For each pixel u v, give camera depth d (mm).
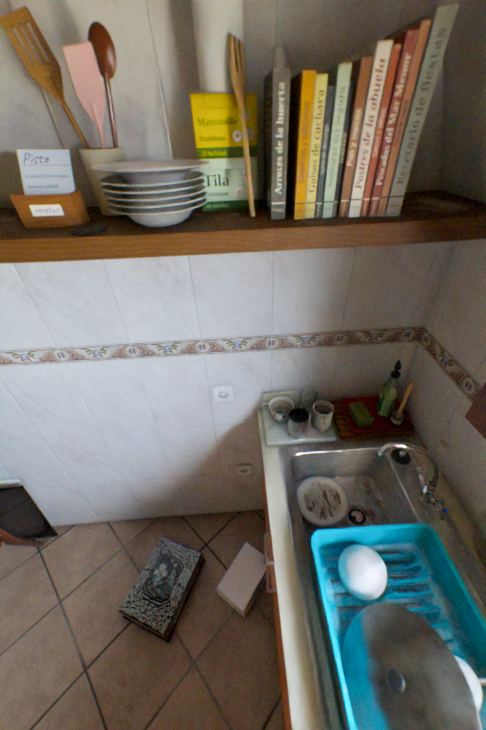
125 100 718
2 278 949
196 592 1597
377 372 1276
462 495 1001
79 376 1196
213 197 751
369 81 553
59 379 1199
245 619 1507
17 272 940
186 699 1326
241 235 630
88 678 1390
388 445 864
